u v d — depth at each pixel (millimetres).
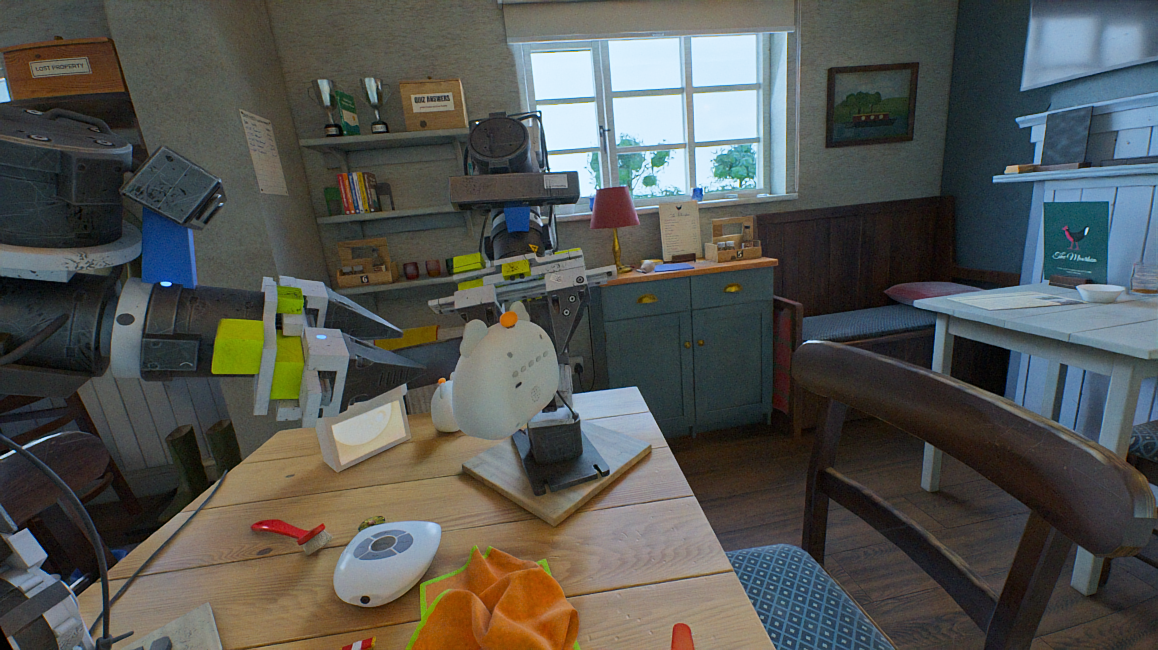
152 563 635
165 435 2178
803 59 2289
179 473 2055
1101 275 1477
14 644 309
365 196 1940
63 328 219
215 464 2231
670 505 651
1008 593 540
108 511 2109
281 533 645
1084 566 1235
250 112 1650
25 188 189
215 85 1533
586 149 2379
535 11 2026
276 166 1782
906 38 2354
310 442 956
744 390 2228
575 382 2469
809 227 2444
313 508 724
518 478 729
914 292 2319
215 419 2200
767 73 2423
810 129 2376
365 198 1942
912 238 2564
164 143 1545
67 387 228
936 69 2419
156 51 1486
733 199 2331
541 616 477
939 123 2490
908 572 1370
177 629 504
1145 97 1471
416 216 2133
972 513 1581
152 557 643
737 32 2182
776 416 2294
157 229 246
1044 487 511
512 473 745
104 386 2088
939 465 1680
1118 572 1300
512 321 389
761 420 2345
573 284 447
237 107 1572
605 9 2072
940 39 2386
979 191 2371
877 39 2330
